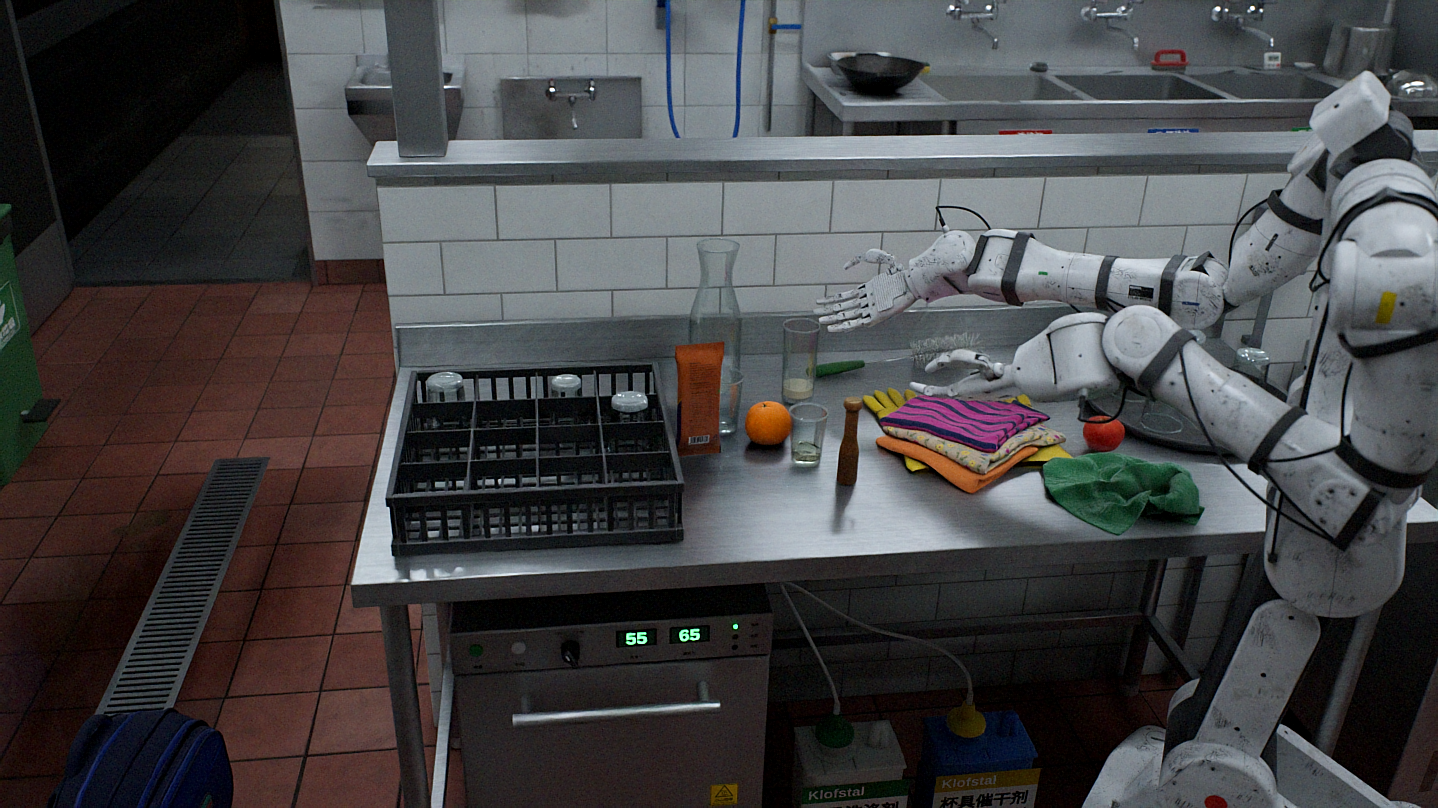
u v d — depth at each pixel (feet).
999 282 6.131
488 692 5.778
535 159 6.777
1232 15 15.775
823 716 8.748
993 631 8.558
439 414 6.133
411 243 6.909
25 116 14.374
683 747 6.106
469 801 6.073
